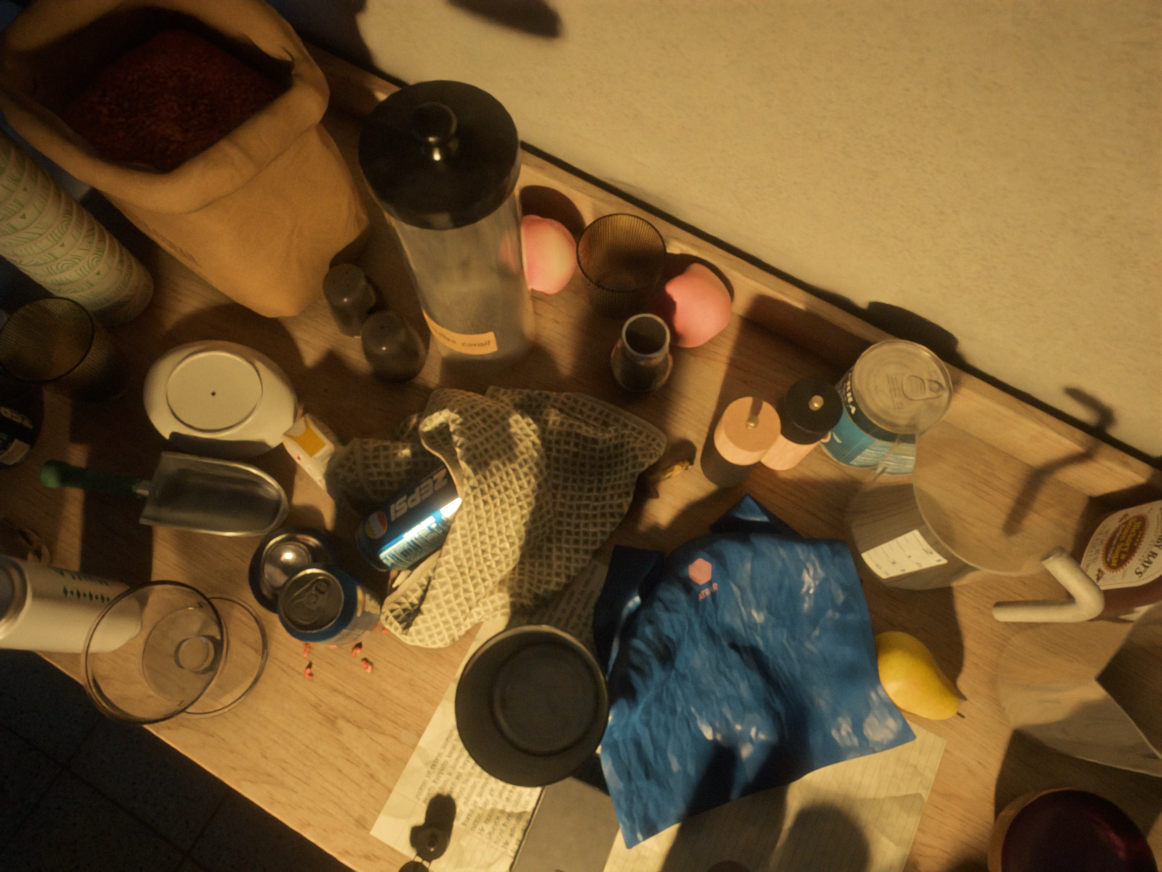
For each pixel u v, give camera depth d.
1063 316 0.604
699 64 0.578
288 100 0.597
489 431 0.691
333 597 0.588
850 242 0.660
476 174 0.507
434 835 0.629
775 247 0.720
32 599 0.546
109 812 1.437
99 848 1.418
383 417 0.759
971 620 0.709
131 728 1.483
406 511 0.655
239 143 0.572
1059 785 0.667
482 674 0.593
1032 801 0.645
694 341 0.744
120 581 0.706
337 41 0.808
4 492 0.729
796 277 0.743
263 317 0.790
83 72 0.674
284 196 0.659
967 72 0.472
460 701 0.504
